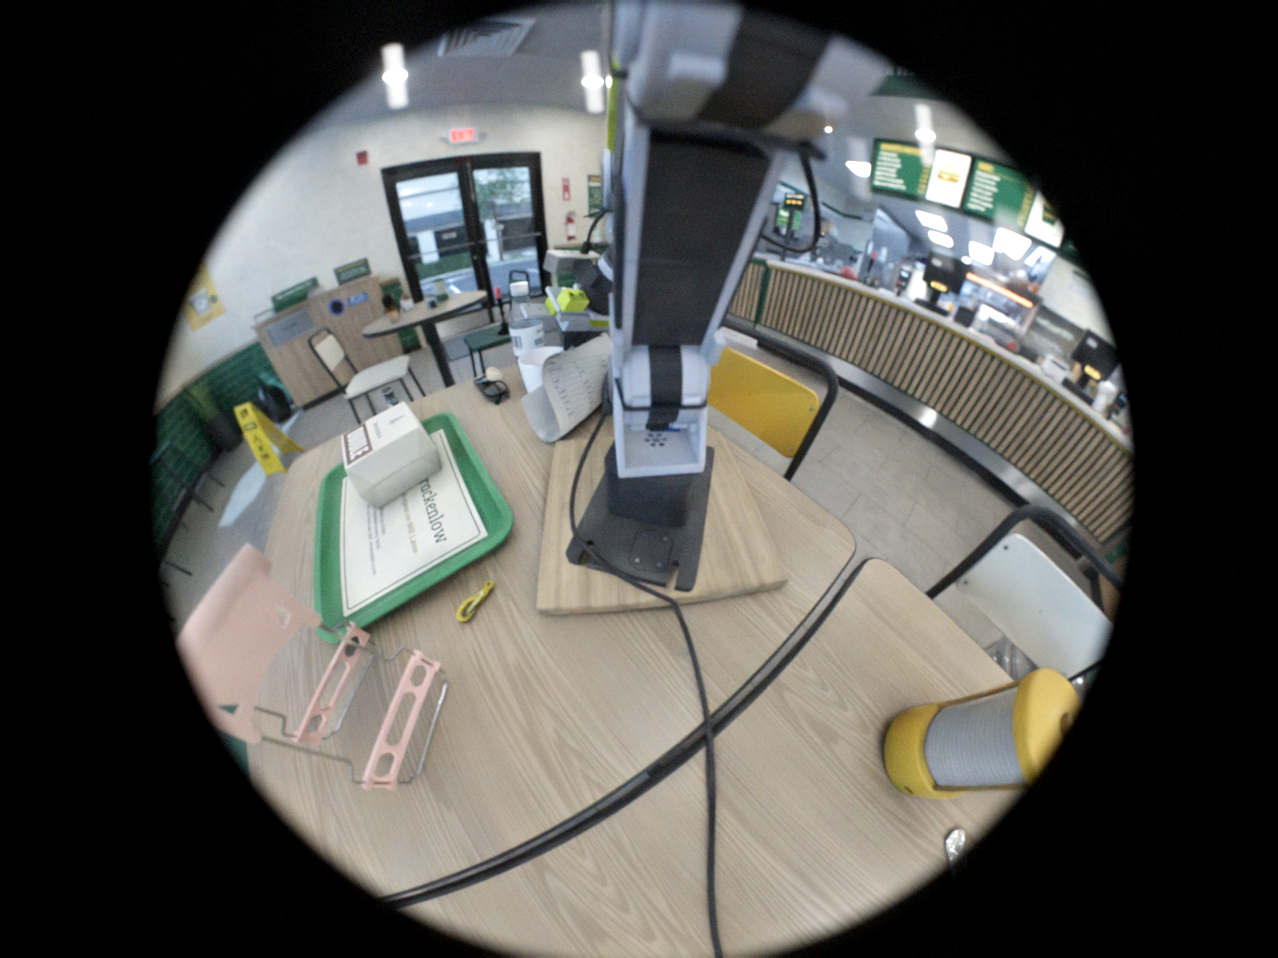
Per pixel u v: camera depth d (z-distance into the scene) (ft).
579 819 1.723
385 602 0.757
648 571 0.872
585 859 0.392
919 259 17.903
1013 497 4.382
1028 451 3.738
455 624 0.798
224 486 4.217
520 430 1.515
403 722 0.565
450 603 0.846
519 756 0.561
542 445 1.425
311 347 3.199
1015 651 1.175
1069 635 0.647
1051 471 3.360
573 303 1.002
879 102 3.366
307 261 5.205
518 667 0.730
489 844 0.388
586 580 0.879
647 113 0.193
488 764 0.534
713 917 0.274
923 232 16.141
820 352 7.562
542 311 1.043
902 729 0.507
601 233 11.128
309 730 0.458
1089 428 2.385
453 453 1.369
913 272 7.648
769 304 8.135
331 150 3.481
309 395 6.598
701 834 0.439
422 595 0.853
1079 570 2.865
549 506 1.081
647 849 0.416
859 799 0.443
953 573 1.247
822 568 0.966
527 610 0.855
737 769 0.551
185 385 3.650
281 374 5.591
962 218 8.813
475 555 0.913
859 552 3.747
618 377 0.722
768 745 0.587
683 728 0.633
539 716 0.641
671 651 0.784
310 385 6.473
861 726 0.585
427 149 5.339
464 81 3.601
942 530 3.966
